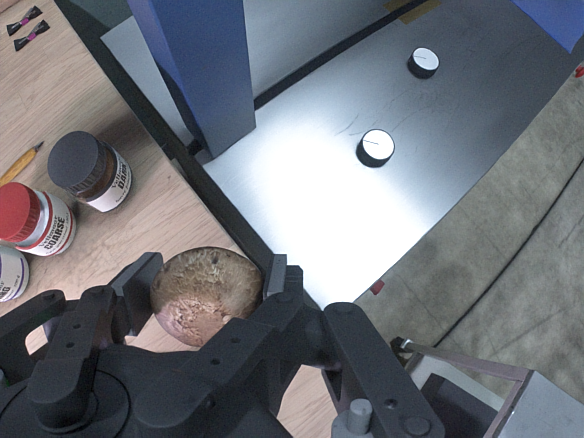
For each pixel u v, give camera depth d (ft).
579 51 1.952
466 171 1.690
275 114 1.727
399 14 1.933
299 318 0.360
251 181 1.645
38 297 0.361
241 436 0.208
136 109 3.165
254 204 1.621
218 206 2.760
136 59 1.794
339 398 0.315
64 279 1.133
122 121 1.275
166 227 1.187
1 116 1.278
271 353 0.300
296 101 1.748
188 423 0.191
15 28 1.383
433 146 1.715
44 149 1.244
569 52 1.936
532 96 1.825
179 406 0.198
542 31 1.971
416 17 1.916
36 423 0.196
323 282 1.549
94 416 0.211
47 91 1.306
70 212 1.124
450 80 1.815
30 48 1.364
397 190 1.655
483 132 1.747
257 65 1.793
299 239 1.590
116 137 1.259
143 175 1.227
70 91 1.306
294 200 1.630
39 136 1.257
